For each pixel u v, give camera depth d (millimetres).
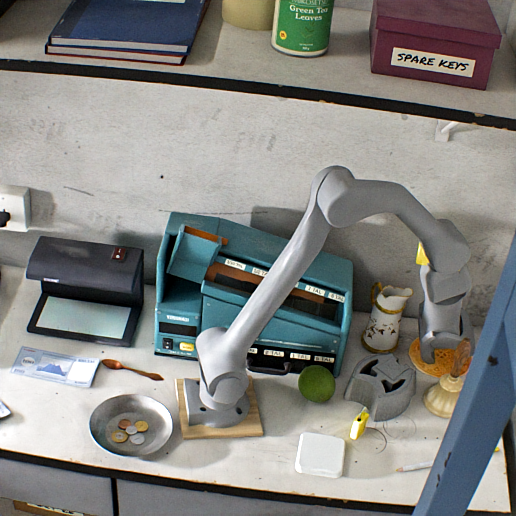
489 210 1528
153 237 1641
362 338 1616
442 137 1441
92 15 1141
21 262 1714
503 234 1558
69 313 1585
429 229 1287
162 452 1369
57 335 1547
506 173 1476
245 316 1321
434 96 1093
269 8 1191
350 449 1408
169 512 1398
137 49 1089
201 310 1478
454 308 1417
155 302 1658
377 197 1205
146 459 1354
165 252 1437
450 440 558
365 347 1603
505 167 1469
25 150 1544
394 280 1650
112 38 1082
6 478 1394
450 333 1480
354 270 1644
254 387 1504
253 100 1441
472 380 524
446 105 1076
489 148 1449
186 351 1523
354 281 1660
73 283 1500
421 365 1577
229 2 1203
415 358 1590
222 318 1466
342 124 1452
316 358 1500
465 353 1415
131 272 1505
